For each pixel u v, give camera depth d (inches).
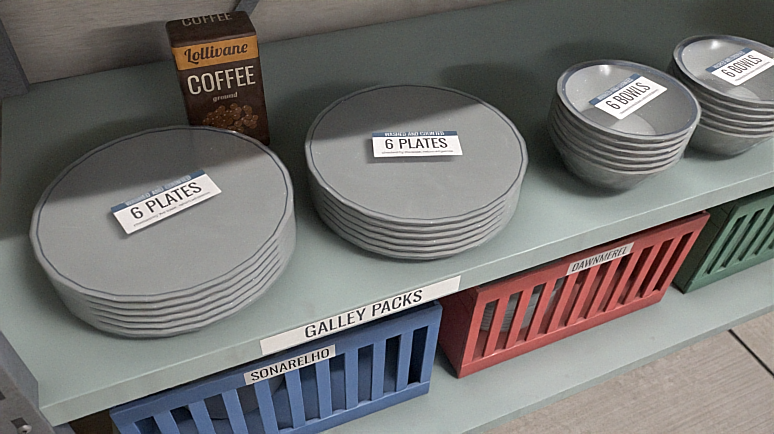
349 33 35.91
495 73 33.36
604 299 41.54
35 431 19.22
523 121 30.29
